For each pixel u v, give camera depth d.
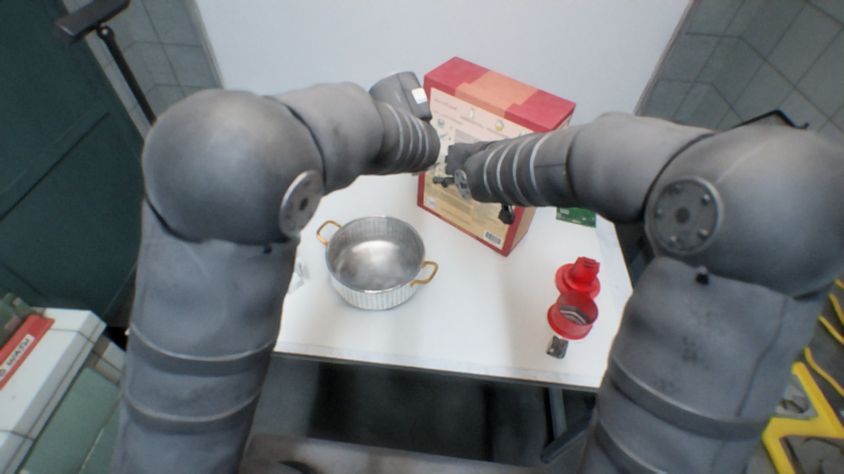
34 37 1.340
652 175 0.243
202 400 0.257
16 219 1.323
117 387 0.982
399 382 1.651
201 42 1.051
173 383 0.247
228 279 0.226
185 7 1.646
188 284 0.221
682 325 0.220
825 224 0.180
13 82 1.283
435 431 1.536
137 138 1.831
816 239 0.182
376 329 0.930
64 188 1.491
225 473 0.308
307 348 0.895
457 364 0.888
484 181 0.474
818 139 0.196
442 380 1.666
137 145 1.836
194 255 0.216
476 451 1.498
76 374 0.859
